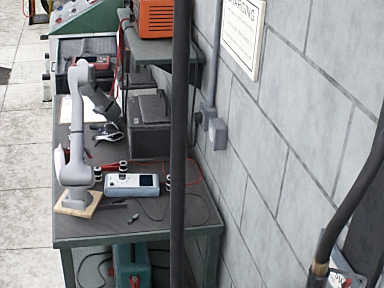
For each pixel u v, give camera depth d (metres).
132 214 1.701
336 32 0.916
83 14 3.097
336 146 0.952
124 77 2.320
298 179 1.133
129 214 1.700
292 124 1.147
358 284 0.848
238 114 1.524
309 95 1.052
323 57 0.977
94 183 1.681
